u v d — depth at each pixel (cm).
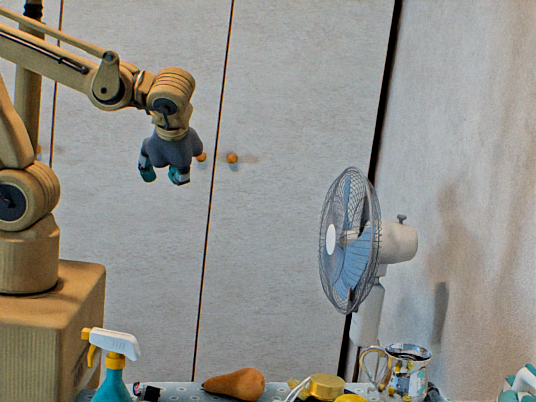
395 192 335.5
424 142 312.3
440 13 300.3
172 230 341.5
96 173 326.9
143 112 322.2
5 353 188.7
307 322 368.2
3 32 179.3
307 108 334.9
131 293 347.3
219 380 213.7
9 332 187.0
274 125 334.7
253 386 211.0
